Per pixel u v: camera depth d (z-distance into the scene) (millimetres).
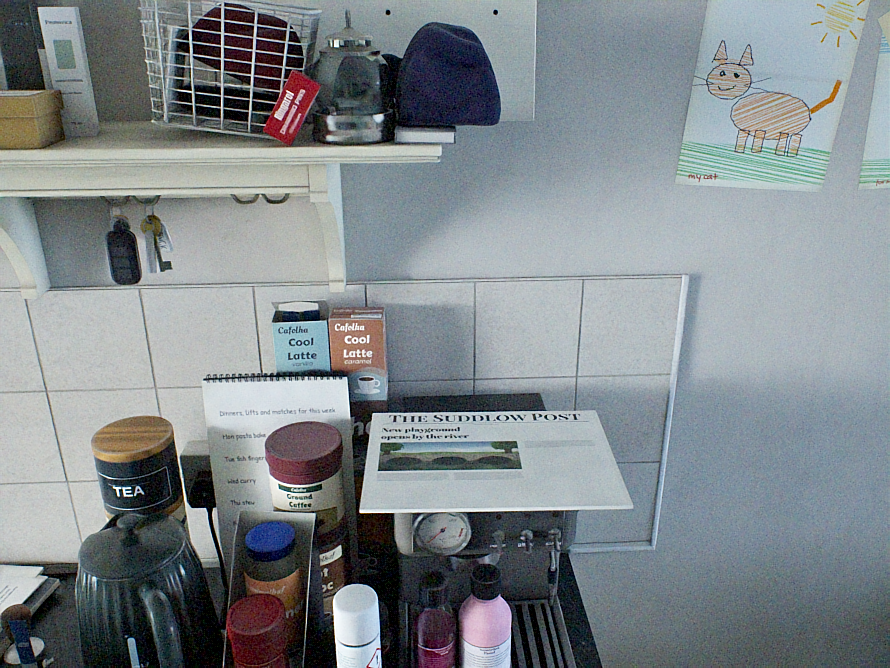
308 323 1046
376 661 902
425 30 828
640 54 1003
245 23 790
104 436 1052
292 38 834
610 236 1096
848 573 1365
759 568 1348
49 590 1184
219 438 1089
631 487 1257
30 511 1207
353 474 1123
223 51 802
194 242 1064
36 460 1172
